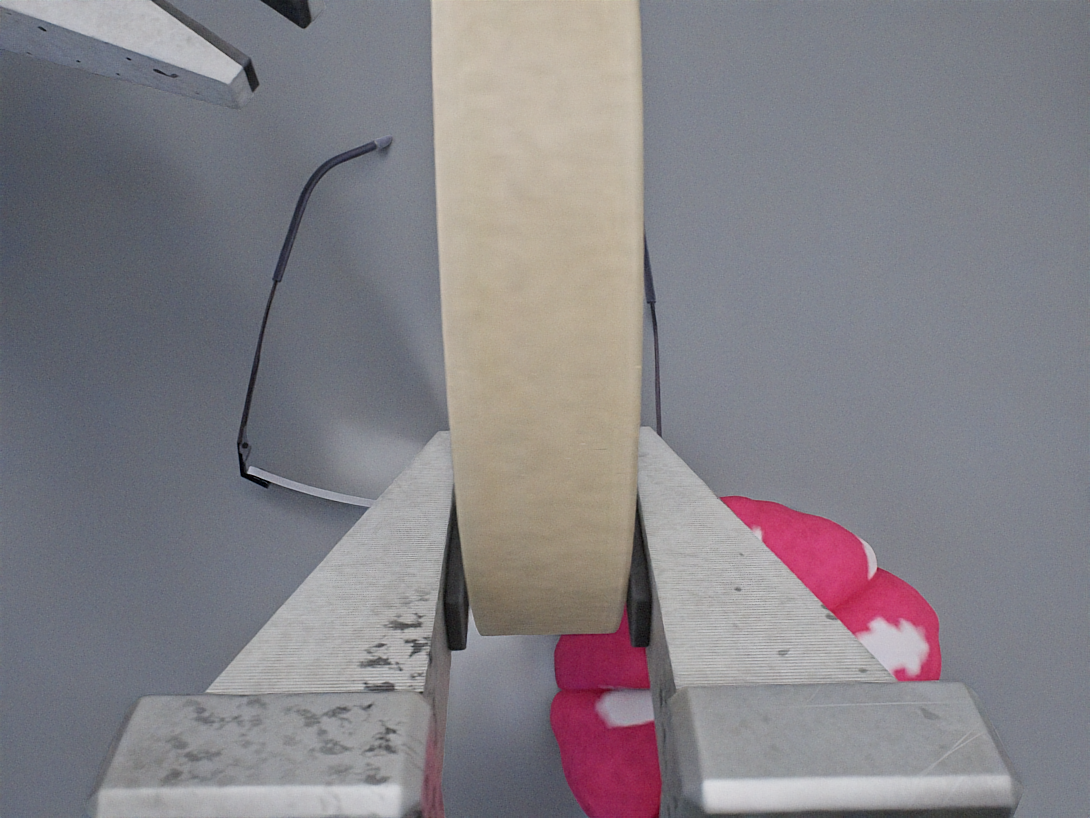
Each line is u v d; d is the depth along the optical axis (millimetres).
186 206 332
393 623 89
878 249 328
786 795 69
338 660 85
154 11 129
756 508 273
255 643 87
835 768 70
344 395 313
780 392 313
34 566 297
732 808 69
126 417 310
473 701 286
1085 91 346
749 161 338
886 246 328
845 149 339
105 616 292
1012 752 282
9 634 291
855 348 318
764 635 86
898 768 70
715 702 76
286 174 336
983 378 315
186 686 287
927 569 297
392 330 319
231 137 340
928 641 260
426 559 99
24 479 304
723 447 308
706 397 313
